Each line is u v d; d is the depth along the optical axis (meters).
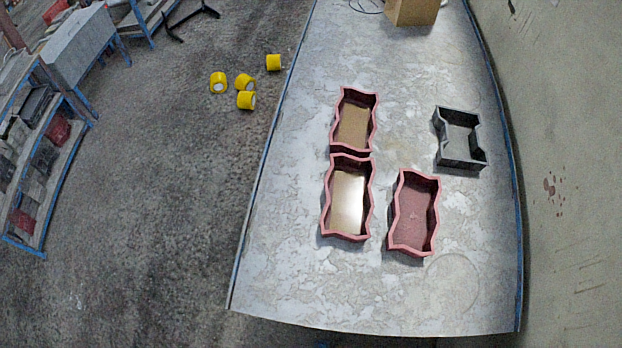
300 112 1.024
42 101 1.357
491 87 1.130
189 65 2.254
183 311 1.391
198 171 1.797
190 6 2.738
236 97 2.078
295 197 0.879
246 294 0.743
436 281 0.764
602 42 0.453
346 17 1.307
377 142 0.974
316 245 0.814
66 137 1.744
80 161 1.809
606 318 0.344
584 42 0.539
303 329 1.386
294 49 2.329
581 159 0.589
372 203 0.806
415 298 0.743
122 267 1.473
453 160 0.889
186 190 1.734
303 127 0.995
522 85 0.954
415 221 0.843
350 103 1.040
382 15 1.331
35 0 4.393
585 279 0.477
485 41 1.306
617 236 0.395
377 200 0.879
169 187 1.739
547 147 0.775
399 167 0.932
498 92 1.084
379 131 0.994
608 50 0.433
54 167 1.645
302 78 1.101
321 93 1.066
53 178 1.600
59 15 2.951
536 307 0.657
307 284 0.762
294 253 0.802
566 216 0.629
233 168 1.812
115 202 1.671
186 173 1.788
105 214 1.626
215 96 2.084
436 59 1.188
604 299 0.378
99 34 1.725
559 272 0.600
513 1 0.961
